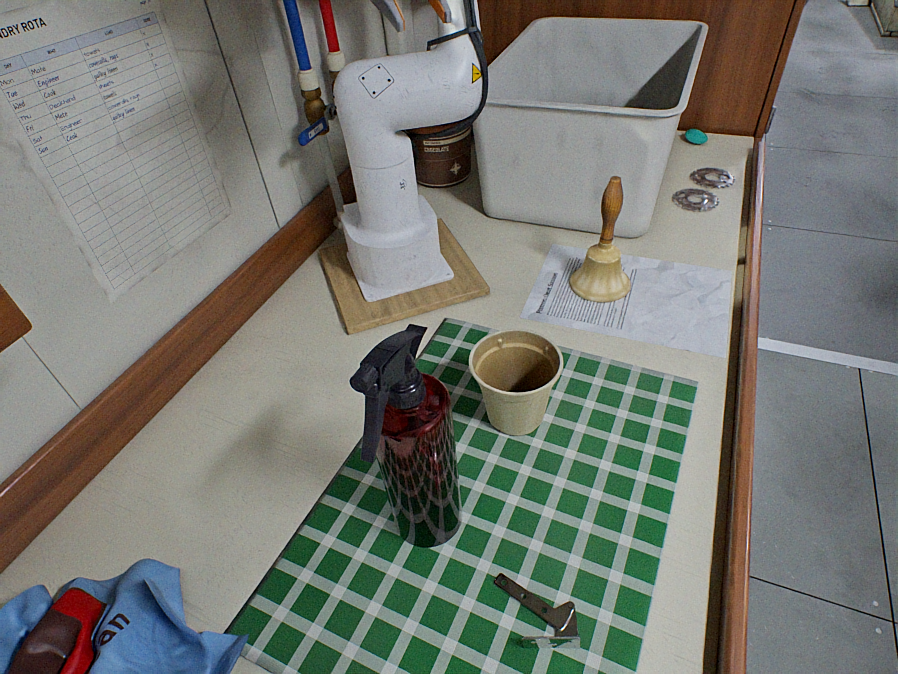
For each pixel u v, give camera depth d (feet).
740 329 2.289
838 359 6.032
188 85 2.056
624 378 2.141
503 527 1.742
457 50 2.056
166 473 1.992
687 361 2.197
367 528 1.773
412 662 1.486
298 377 2.287
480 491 1.839
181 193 2.128
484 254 2.815
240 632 1.572
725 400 2.046
